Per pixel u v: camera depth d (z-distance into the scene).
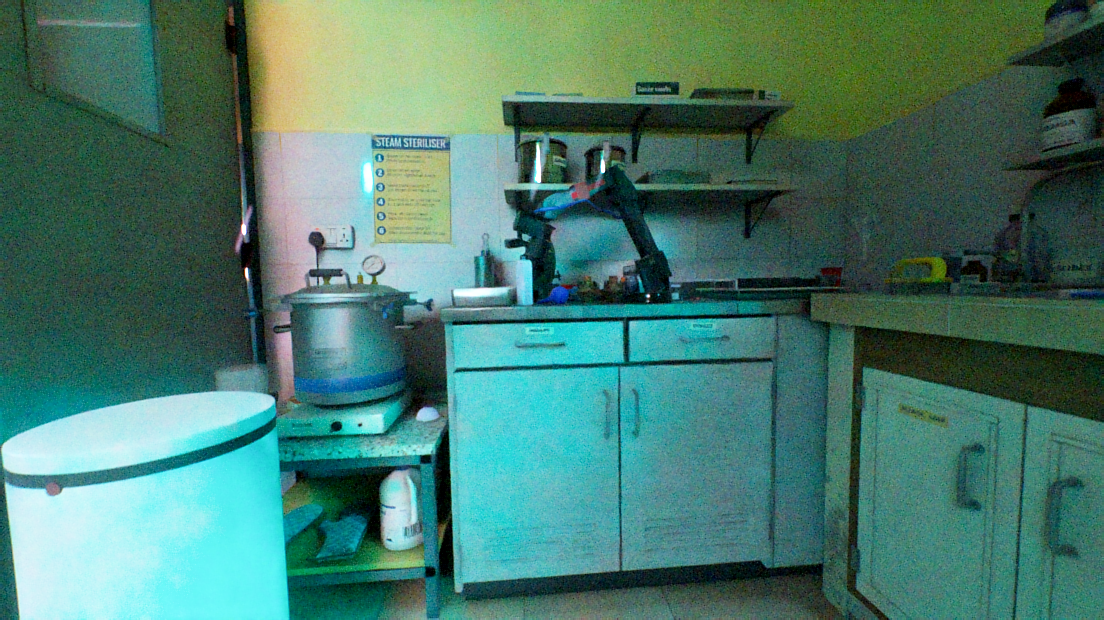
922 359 0.864
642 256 1.362
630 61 1.640
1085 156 0.945
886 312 0.890
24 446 0.598
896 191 1.510
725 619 1.096
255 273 1.561
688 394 1.129
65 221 0.901
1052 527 0.628
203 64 1.346
